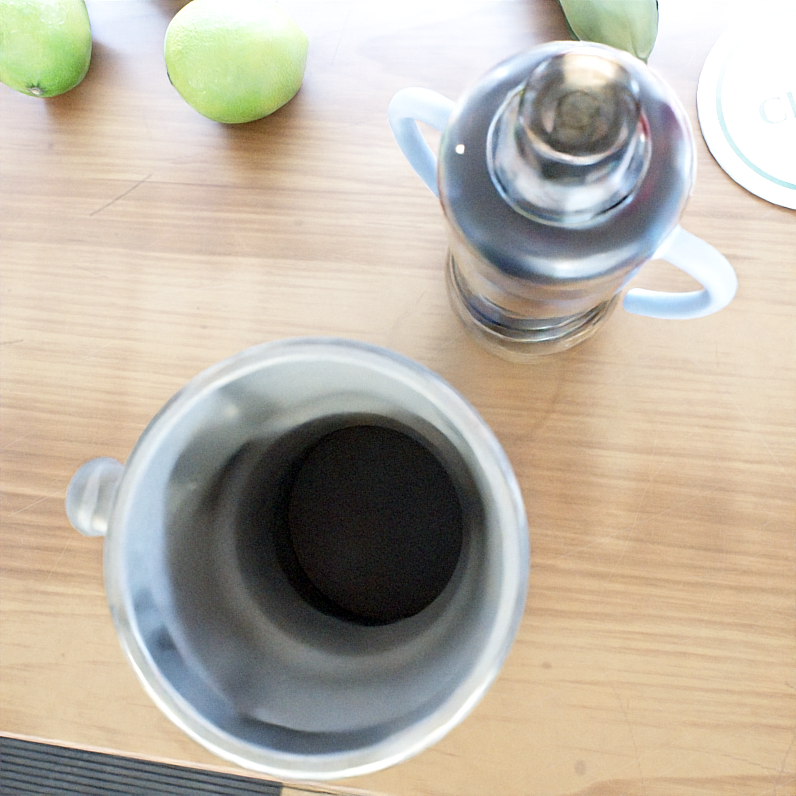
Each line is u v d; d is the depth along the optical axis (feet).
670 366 0.881
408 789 0.854
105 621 0.923
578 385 0.892
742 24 0.917
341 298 0.942
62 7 0.915
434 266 0.933
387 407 0.621
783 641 0.827
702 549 0.850
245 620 0.607
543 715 0.847
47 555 0.944
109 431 0.956
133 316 0.973
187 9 0.857
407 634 0.621
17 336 0.989
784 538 0.841
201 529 0.594
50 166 1.017
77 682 0.917
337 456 0.897
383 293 0.936
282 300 0.951
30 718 0.918
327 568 0.880
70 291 0.989
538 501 0.879
